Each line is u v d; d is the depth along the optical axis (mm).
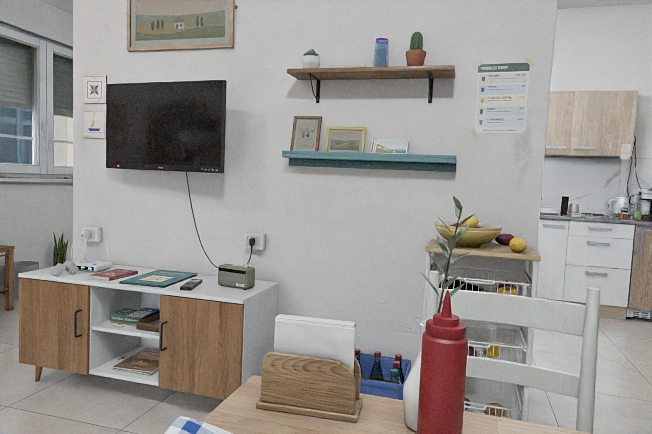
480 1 2105
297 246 2406
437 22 2159
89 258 2756
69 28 4523
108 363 2409
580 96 4358
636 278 4107
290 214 2406
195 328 2126
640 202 4368
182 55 2516
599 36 4574
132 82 2608
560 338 3556
